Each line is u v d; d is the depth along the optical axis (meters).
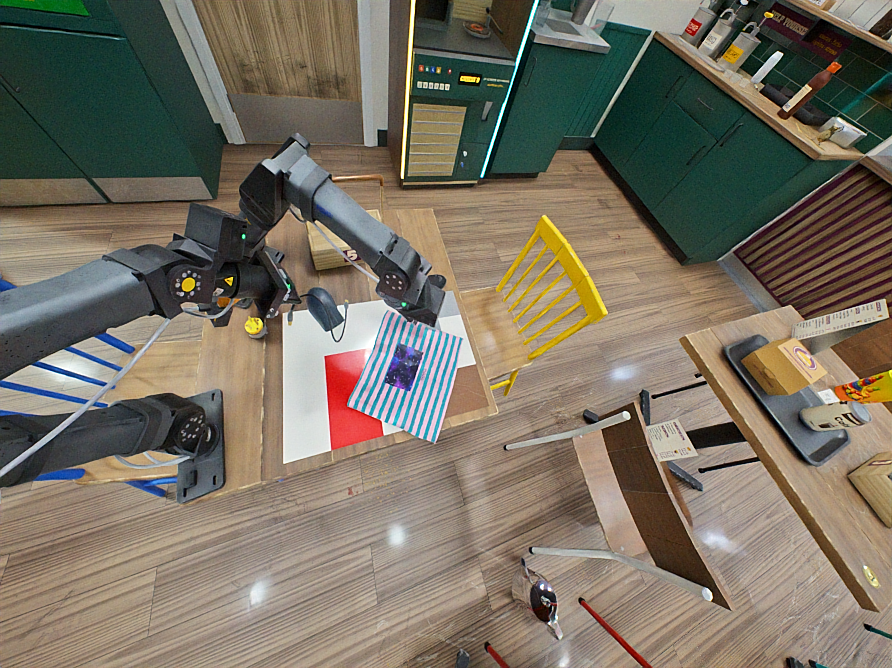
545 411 1.530
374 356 0.685
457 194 2.267
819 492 0.755
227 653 0.915
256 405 0.590
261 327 0.629
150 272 0.320
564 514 1.306
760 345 0.980
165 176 1.570
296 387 0.621
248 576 1.008
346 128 2.184
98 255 1.454
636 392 1.704
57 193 1.484
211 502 1.083
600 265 2.197
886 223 1.745
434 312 0.504
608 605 1.175
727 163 1.979
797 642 1.246
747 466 1.613
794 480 0.757
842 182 1.886
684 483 1.491
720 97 1.965
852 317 0.925
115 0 1.108
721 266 2.516
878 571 0.683
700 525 1.404
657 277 2.265
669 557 0.668
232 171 1.910
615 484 0.962
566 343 1.775
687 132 2.173
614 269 2.207
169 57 1.452
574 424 1.527
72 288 0.275
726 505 1.479
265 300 0.528
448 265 0.878
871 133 1.714
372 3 1.677
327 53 1.798
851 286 1.901
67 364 1.204
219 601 0.966
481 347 1.114
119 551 0.975
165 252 0.350
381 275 0.465
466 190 2.314
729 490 1.522
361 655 0.971
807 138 1.673
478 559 1.162
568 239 2.272
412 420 0.623
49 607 0.889
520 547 1.211
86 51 1.133
